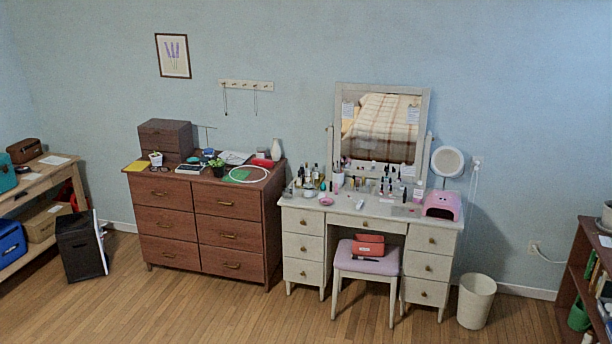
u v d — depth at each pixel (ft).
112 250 11.685
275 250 10.285
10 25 10.684
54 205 11.391
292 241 9.309
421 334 9.057
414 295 9.075
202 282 10.517
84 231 10.095
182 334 9.039
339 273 8.944
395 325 9.279
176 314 9.554
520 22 7.880
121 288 10.316
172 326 9.238
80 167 12.002
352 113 9.062
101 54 10.373
